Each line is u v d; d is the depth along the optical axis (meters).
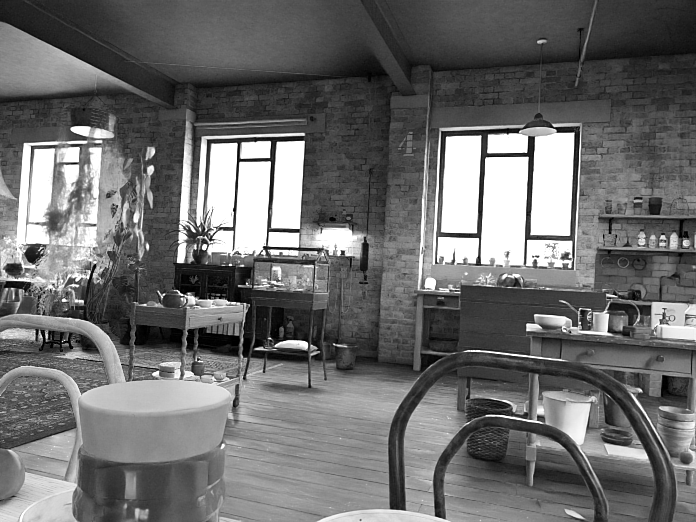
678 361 2.482
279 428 3.417
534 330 2.701
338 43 5.808
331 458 2.915
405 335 6.214
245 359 5.883
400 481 0.883
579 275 5.846
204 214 7.564
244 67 6.651
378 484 2.589
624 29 5.147
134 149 7.842
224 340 6.761
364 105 6.719
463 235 6.388
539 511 2.381
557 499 2.525
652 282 5.599
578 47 5.588
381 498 2.427
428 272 6.381
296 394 4.385
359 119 6.734
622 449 2.683
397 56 5.662
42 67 7.036
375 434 3.399
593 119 5.841
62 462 2.649
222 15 5.308
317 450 3.038
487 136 6.329
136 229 6.081
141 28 5.703
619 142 5.766
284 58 6.300
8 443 2.853
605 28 5.147
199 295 7.367
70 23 5.644
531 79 6.080
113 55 6.292
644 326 2.709
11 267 6.341
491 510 2.364
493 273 6.128
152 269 7.392
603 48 5.580
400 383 5.068
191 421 0.168
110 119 6.364
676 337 2.544
